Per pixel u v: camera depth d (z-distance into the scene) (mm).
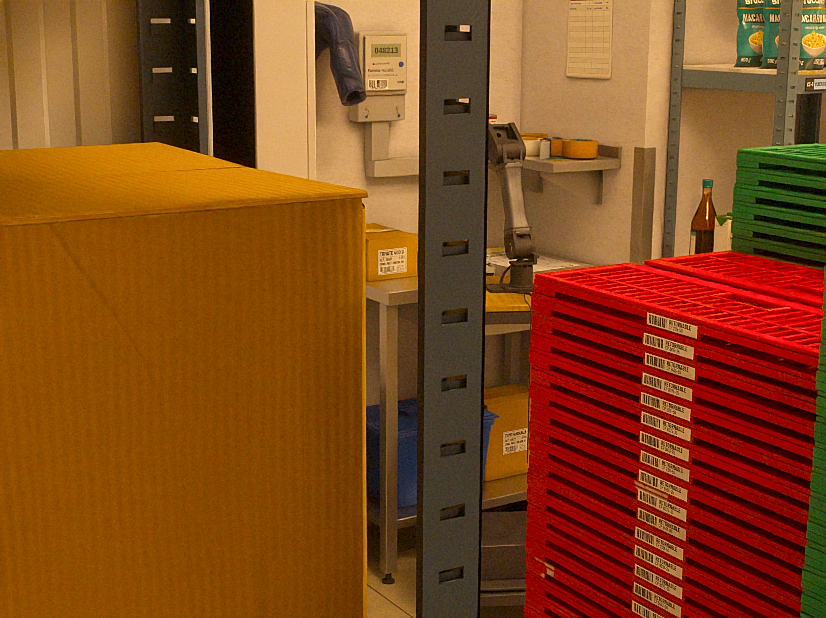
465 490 757
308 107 1142
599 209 4142
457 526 759
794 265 2059
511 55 4374
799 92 3588
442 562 758
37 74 1018
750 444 1644
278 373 743
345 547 790
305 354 750
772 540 1631
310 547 776
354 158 4137
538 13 4293
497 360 4583
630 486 1847
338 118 4081
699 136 4041
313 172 1156
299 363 749
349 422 775
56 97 1031
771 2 3672
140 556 721
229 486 741
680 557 1773
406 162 4170
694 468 1734
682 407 1737
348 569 794
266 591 766
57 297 668
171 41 1051
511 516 3845
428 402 732
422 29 690
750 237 2152
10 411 667
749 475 1648
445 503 751
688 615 1775
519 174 3602
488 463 4260
